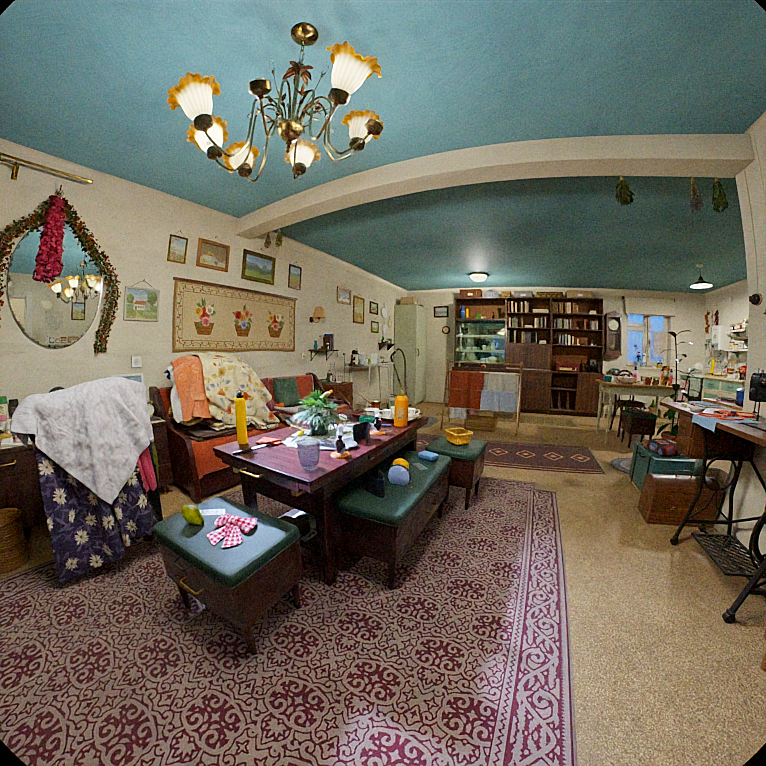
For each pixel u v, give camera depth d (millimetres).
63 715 364
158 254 1930
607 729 429
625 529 1374
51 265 1210
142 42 647
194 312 2311
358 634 875
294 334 3508
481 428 3952
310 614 959
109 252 1569
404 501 1194
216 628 806
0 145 827
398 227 3006
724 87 647
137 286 1813
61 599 698
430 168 1688
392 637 864
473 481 1828
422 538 1549
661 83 749
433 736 493
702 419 1007
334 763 422
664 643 623
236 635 795
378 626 918
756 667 429
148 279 1888
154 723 428
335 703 591
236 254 2650
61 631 580
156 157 1389
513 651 752
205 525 879
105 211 1477
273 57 864
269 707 551
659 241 2330
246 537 853
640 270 3337
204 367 1820
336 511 1191
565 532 1470
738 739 299
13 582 676
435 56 891
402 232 3147
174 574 813
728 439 1005
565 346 5108
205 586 729
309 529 1303
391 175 1814
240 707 534
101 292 1556
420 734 501
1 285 971
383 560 1115
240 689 590
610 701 499
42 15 429
